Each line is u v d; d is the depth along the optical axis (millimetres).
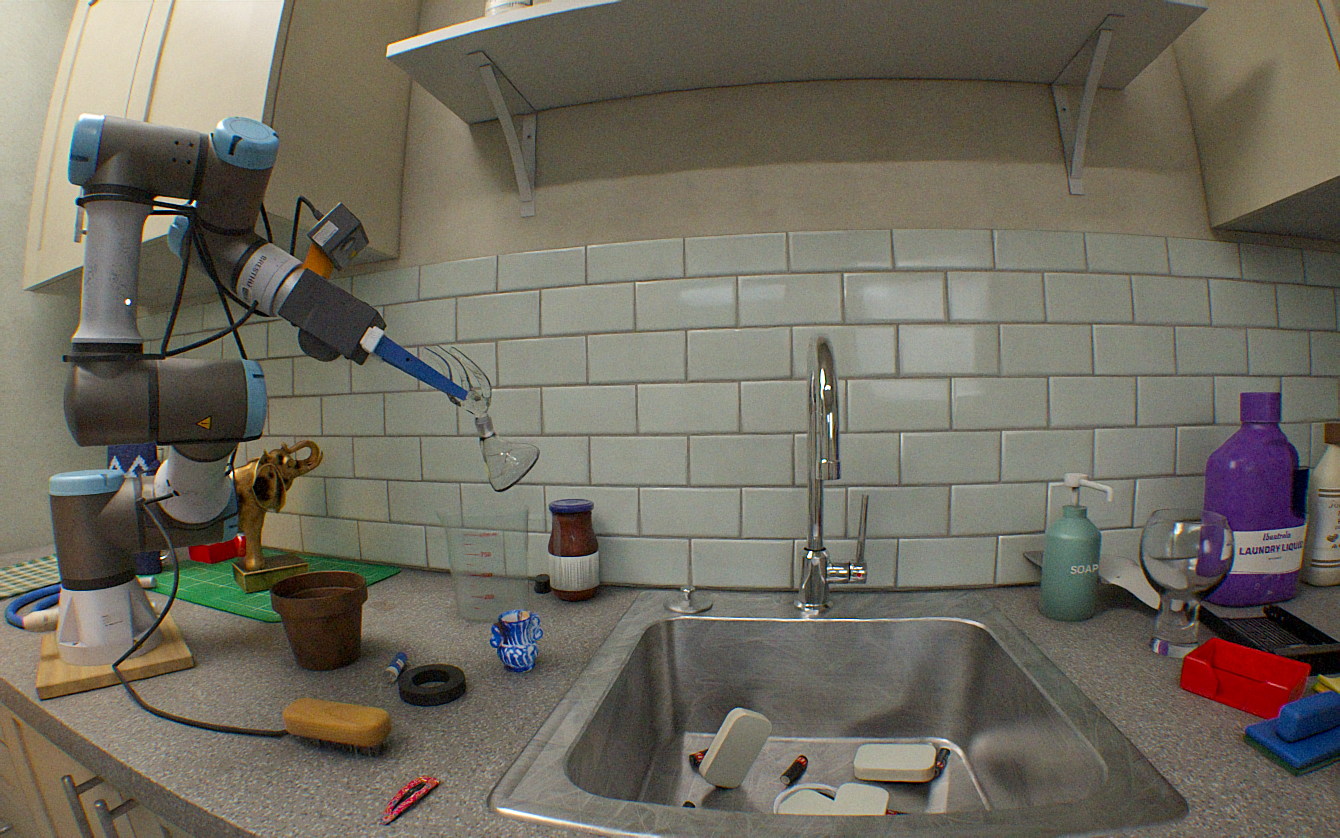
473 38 653
